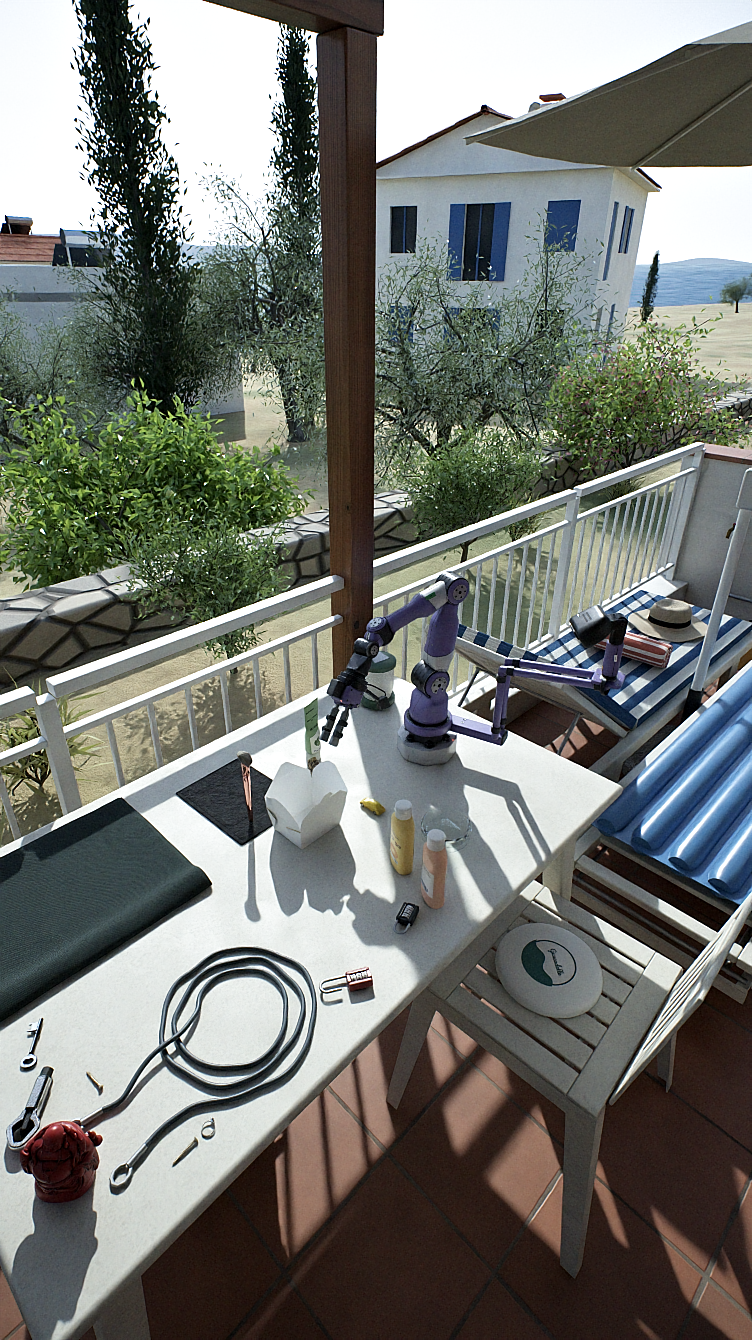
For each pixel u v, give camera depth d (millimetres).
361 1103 1727
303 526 4677
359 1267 1454
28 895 1359
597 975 1511
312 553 4564
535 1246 1487
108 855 1450
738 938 2156
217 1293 1420
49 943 1264
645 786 2143
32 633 3423
